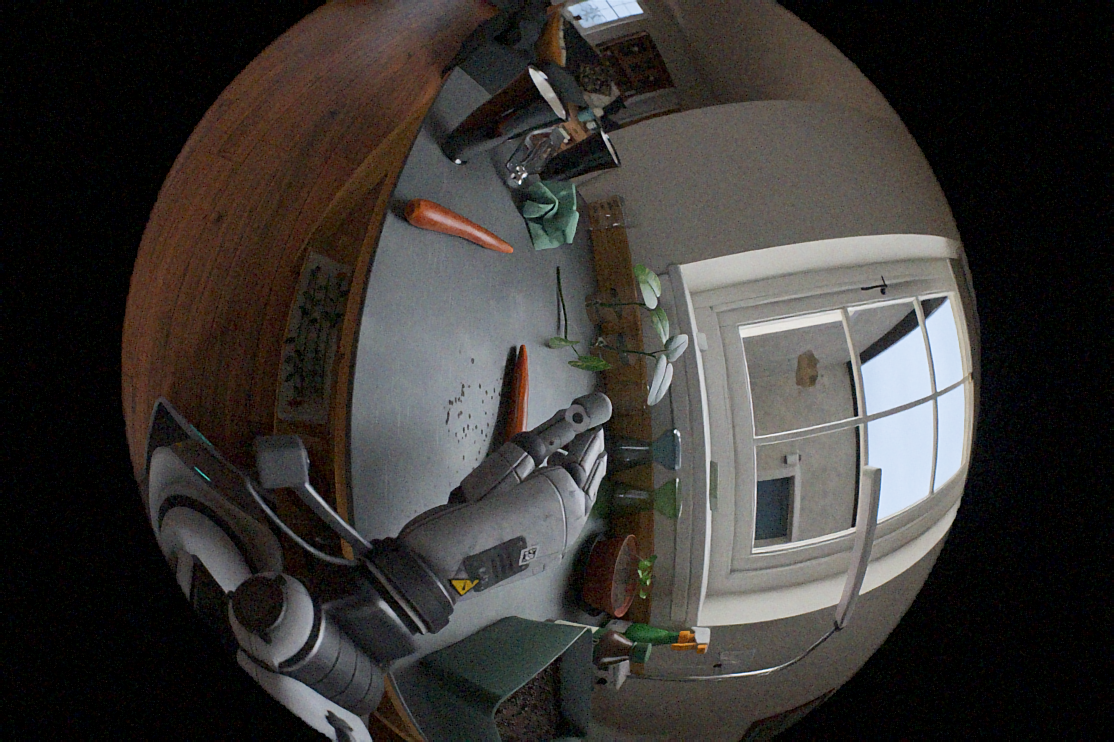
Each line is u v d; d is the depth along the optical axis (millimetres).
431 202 257
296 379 603
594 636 287
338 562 105
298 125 661
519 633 238
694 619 449
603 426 599
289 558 458
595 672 409
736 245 575
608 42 3409
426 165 286
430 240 289
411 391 251
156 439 191
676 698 388
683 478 544
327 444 655
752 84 2063
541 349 446
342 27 537
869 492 253
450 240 314
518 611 303
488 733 106
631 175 749
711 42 2126
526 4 1117
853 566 236
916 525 244
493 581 156
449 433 281
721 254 592
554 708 211
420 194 279
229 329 558
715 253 600
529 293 440
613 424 618
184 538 64
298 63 457
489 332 354
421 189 280
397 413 235
